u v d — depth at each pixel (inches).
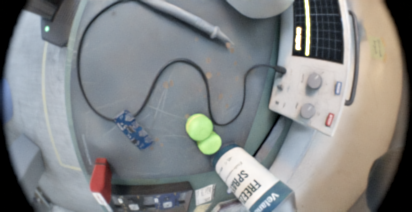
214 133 7.62
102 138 5.02
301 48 6.69
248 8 5.55
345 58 3.91
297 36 6.78
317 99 5.99
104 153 5.21
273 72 9.41
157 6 4.26
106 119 4.83
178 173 7.93
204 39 6.09
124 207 6.19
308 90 6.59
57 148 20.49
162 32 5.09
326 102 5.39
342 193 5.86
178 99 6.44
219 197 12.00
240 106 8.55
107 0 3.29
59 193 19.12
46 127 17.28
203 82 6.79
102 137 5.01
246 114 9.09
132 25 4.36
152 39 5.00
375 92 4.69
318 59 5.67
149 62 5.27
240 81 7.92
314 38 5.62
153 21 4.73
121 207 6.13
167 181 7.84
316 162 11.16
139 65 5.10
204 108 7.30
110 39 4.09
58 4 7.09
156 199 7.27
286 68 8.10
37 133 14.33
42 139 15.98
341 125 9.06
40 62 12.53
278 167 14.59
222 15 6.06
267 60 8.58
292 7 6.54
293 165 12.65
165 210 8.20
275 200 4.14
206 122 6.55
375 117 4.53
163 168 7.25
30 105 11.71
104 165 4.86
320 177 9.87
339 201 5.64
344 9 2.88
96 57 4.00
